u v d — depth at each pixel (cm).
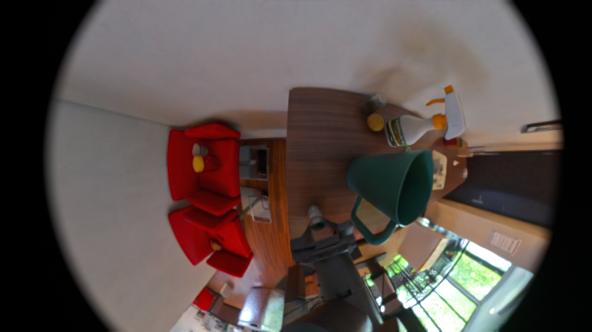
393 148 26.0
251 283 116.0
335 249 8.8
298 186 26.0
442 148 26.0
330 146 26.0
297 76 21.5
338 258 8.4
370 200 14.6
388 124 23.6
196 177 48.2
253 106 36.5
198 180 49.9
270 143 116.0
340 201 26.0
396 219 7.9
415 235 73.9
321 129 26.0
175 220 25.2
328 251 8.7
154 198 17.4
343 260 8.1
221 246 42.9
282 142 116.0
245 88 23.7
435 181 23.8
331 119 26.0
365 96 27.3
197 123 39.9
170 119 23.9
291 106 26.0
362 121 26.0
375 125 22.2
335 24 6.9
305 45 11.8
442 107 14.4
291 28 8.1
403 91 18.0
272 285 116.0
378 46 8.7
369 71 15.9
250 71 17.3
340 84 23.7
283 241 116.0
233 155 52.2
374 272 21.3
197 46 5.7
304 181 26.0
